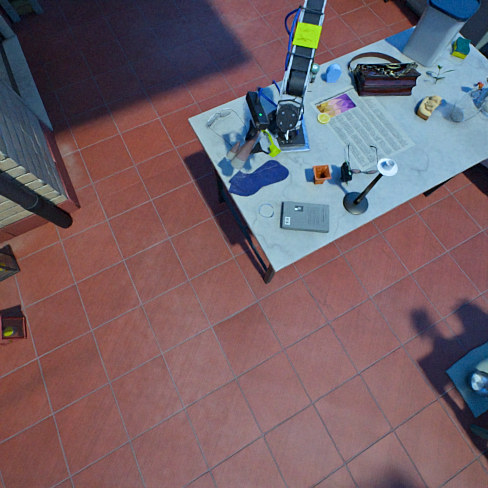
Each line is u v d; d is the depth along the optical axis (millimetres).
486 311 1705
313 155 1147
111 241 1807
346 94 1254
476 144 1179
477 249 1832
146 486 1401
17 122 1601
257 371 1577
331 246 1821
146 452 1446
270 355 1605
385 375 1581
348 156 1149
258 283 1736
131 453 1444
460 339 1650
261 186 1082
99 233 1823
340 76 1288
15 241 1796
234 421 1497
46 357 1582
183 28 2442
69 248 1787
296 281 1744
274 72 2296
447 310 1703
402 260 1799
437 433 1496
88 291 1703
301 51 743
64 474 1412
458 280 1763
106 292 1703
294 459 1447
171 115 2138
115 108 2151
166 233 1832
